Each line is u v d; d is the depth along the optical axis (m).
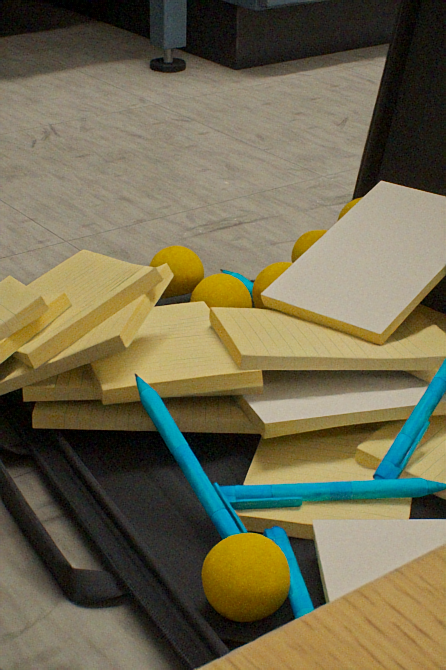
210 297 0.880
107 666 0.608
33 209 1.155
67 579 0.650
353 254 0.846
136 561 0.660
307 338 0.778
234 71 1.609
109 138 1.348
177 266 0.954
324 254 0.853
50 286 0.845
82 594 0.648
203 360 0.761
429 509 0.716
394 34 0.940
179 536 0.687
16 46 1.704
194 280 0.960
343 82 1.573
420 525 0.666
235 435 0.784
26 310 0.753
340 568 0.630
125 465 0.750
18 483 0.749
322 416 0.727
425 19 0.922
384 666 0.295
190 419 0.756
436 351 0.776
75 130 1.371
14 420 0.789
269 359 0.743
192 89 1.528
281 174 1.256
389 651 0.299
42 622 0.636
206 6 1.625
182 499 0.717
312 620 0.309
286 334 0.781
